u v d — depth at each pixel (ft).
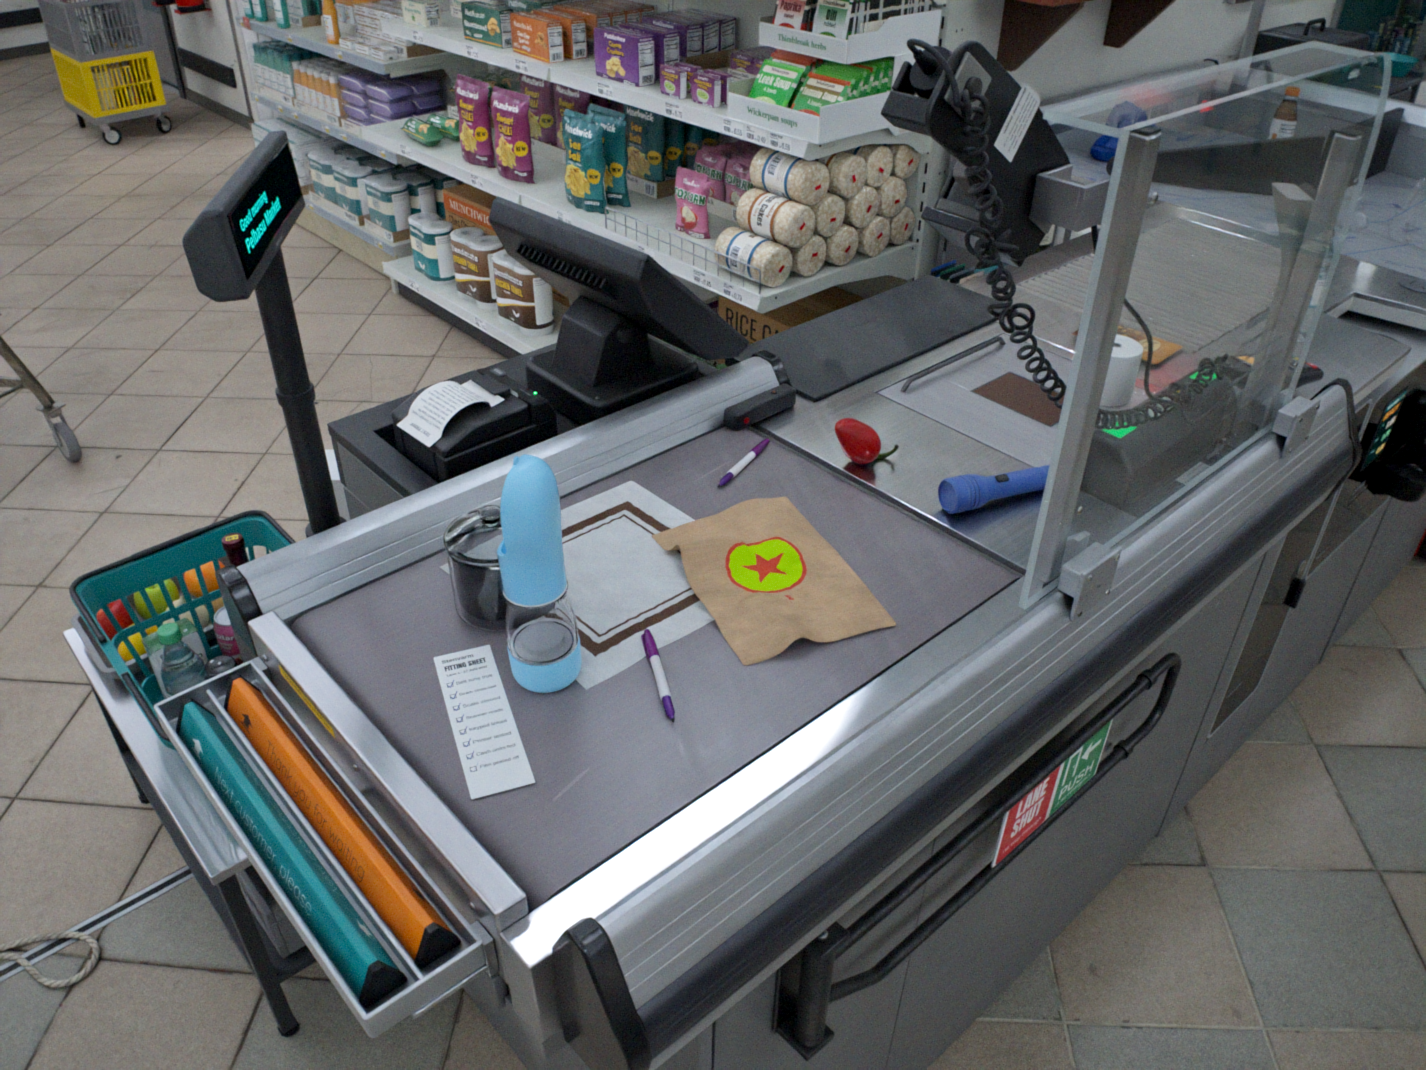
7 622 8.365
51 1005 5.731
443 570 4.047
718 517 4.333
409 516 4.100
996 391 5.256
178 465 10.274
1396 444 6.597
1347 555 7.045
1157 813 6.458
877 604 3.889
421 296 13.096
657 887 2.698
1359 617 8.576
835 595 3.932
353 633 3.749
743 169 9.488
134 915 6.220
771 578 4.006
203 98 21.150
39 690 7.741
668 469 4.636
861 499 4.463
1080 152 9.545
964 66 2.572
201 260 3.125
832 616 3.832
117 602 6.003
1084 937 6.190
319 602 3.876
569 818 3.103
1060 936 6.196
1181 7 10.733
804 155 7.958
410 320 12.971
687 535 4.232
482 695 3.506
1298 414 4.468
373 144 13.330
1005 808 3.957
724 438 4.852
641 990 2.669
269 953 5.515
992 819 3.914
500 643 3.716
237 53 19.036
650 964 2.680
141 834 6.704
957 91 2.555
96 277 14.101
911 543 4.216
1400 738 7.478
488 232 12.727
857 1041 4.471
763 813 2.894
